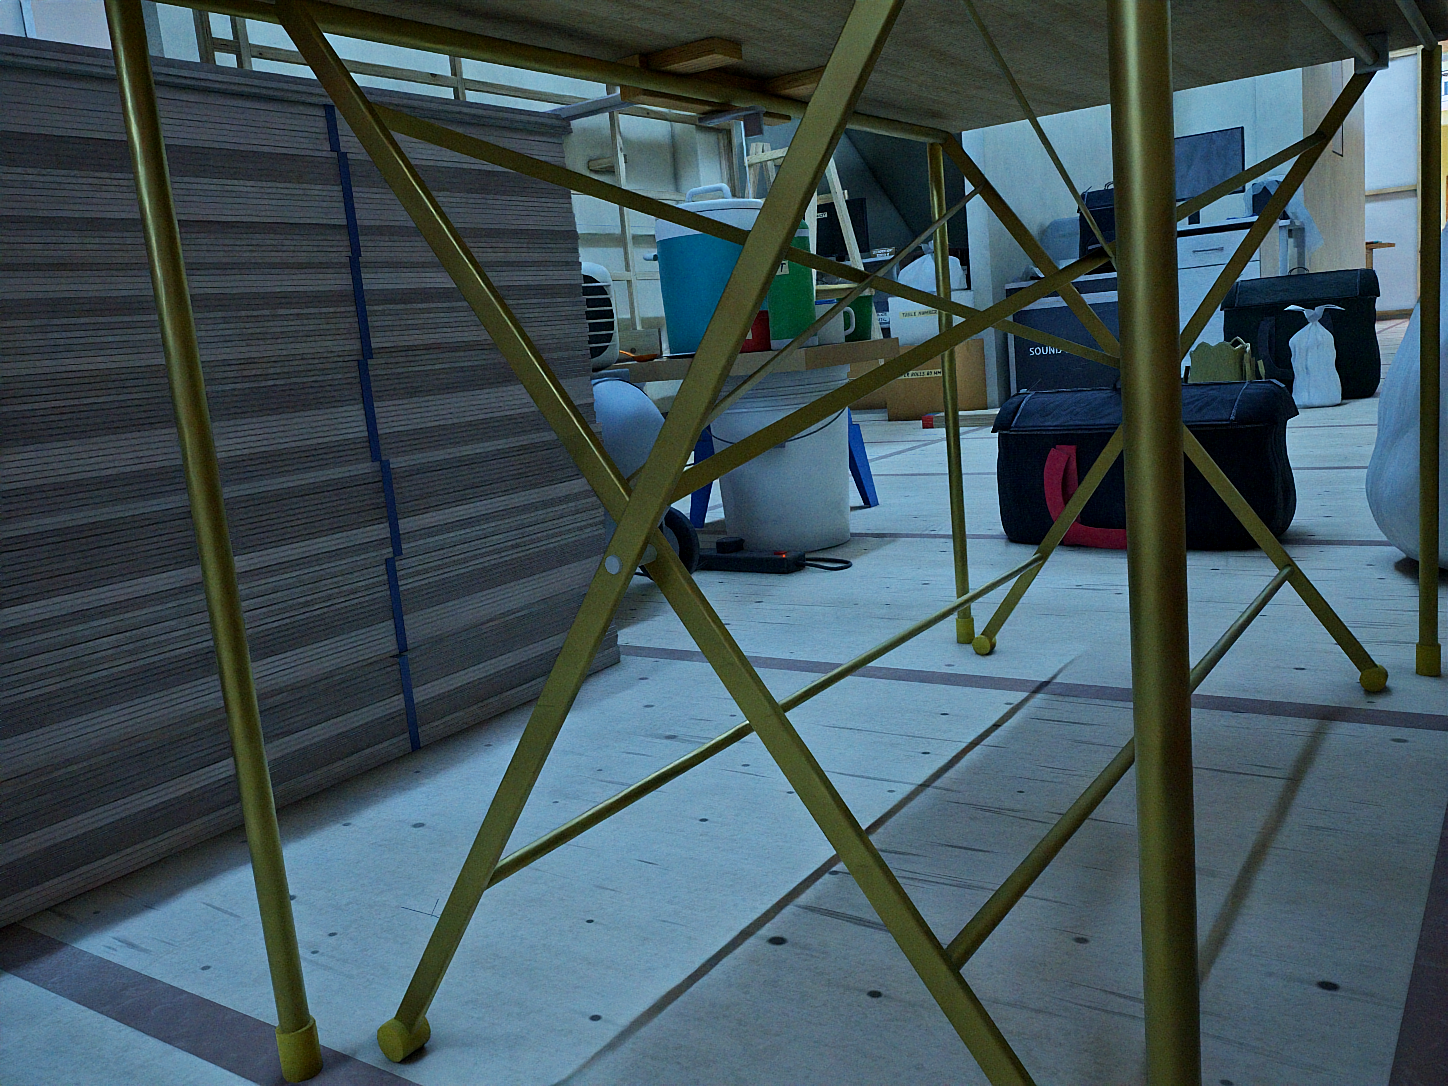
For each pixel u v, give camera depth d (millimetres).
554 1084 742
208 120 1200
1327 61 1326
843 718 1382
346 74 689
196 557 1198
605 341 2044
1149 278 384
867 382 711
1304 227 6307
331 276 1318
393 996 865
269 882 750
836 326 2381
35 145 1068
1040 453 2229
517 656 1556
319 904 1027
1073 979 803
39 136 1070
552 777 1280
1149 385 390
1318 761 1127
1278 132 6502
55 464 1067
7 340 1045
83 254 1102
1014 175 5707
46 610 1079
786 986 828
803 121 498
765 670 1609
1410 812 1002
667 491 577
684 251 2519
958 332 778
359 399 1335
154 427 1141
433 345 1441
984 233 5470
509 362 656
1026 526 2283
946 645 1646
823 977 835
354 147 1348
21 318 1054
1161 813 415
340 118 1331
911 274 5282
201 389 705
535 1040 792
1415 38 1243
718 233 906
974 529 2509
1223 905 880
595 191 819
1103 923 871
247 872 1108
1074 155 6409
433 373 1422
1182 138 6182
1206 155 6130
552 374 647
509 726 1472
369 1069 776
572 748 1368
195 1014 865
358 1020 837
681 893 983
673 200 5617
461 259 661
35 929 1031
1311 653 1456
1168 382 390
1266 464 2039
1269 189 5938
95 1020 871
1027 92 1339
